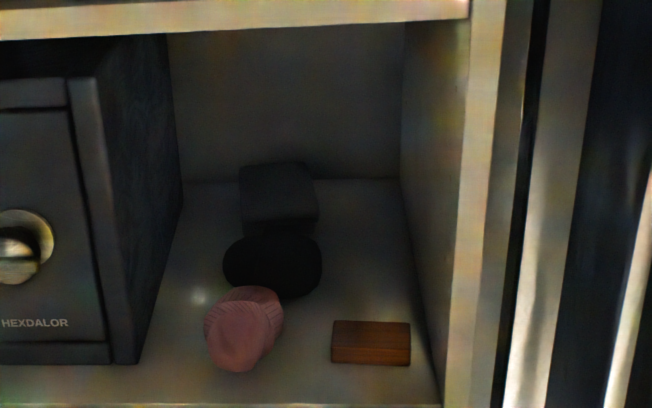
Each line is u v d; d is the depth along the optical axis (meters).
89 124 0.620
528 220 1.030
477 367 1.146
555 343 0.973
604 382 0.804
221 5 0.522
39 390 0.712
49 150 0.636
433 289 0.704
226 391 0.693
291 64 0.959
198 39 0.955
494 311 1.099
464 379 0.643
